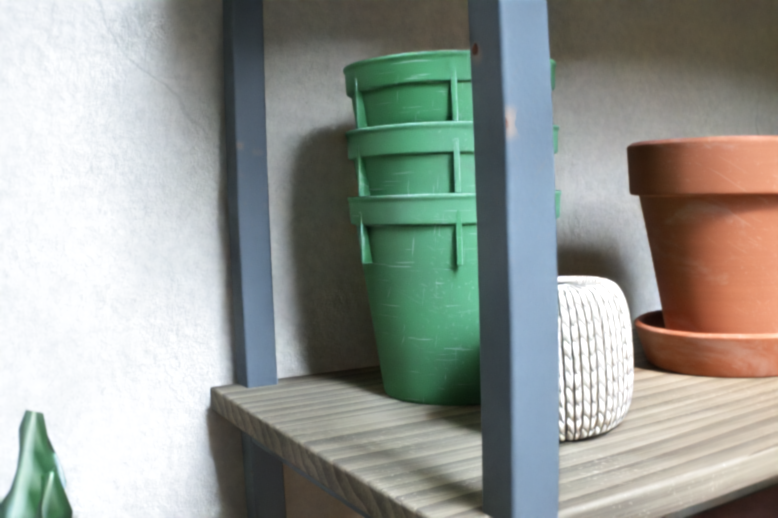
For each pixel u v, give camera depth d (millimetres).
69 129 557
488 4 317
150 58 579
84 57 558
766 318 550
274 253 628
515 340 322
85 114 561
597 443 430
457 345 512
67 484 568
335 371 635
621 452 412
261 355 591
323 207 643
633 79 770
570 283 445
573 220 746
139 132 579
